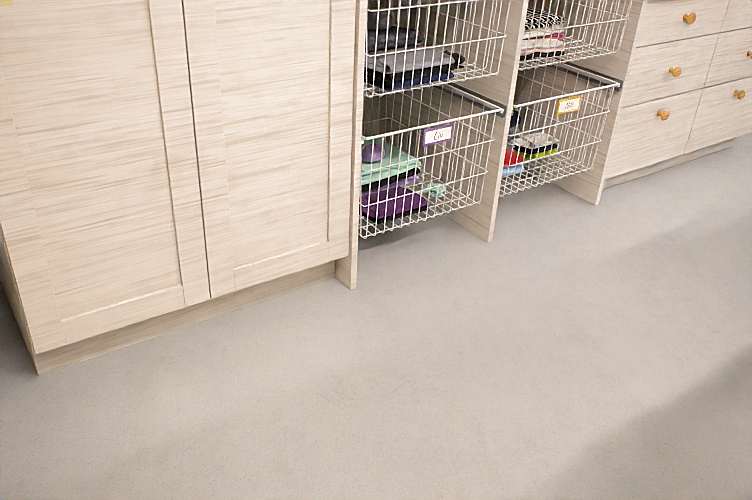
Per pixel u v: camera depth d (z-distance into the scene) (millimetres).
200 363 1566
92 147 1293
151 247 1460
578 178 2370
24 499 1235
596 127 2252
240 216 1554
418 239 2090
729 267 2037
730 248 2134
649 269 2006
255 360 1584
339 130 1594
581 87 2259
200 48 1318
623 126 2246
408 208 1901
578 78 2260
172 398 1468
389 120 2346
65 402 1443
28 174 1249
